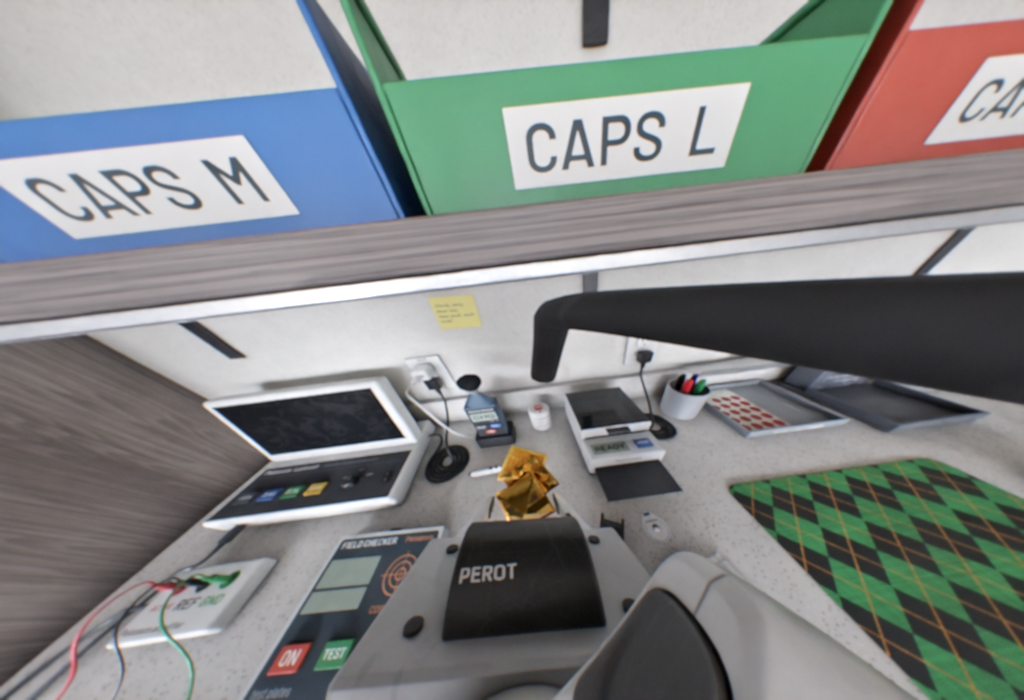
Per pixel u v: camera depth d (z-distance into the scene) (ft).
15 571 0.836
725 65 0.258
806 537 0.855
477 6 0.600
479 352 1.393
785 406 1.506
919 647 0.611
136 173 0.268
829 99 0.285
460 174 0.298
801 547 0.830
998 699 0.535
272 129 0.256
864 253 1.201
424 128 0.267
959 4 0.678
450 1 0.592
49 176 0.262
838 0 0.268
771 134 0.302
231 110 0.244
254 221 0.310
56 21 0.557
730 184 0.263
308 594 0.802
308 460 1.370
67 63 0.596
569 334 1.369
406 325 1.217
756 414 1.464
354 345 1.269
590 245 0.293
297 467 1.325
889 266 1.271
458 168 0.294
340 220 0.318
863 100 0.290
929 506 0.903
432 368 1.373
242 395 1.185
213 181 0.279
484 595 0.234
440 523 1.055
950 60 0.273
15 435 0.885
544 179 0.309
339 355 1.304
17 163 0.253
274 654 0.678
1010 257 1.312
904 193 0.288
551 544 0.281
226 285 0.281
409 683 0.182
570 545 0.279
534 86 0.254
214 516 1.086
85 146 0.251
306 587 0.885
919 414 1.298
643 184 0.325
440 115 0.262
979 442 1.134
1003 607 0.656
